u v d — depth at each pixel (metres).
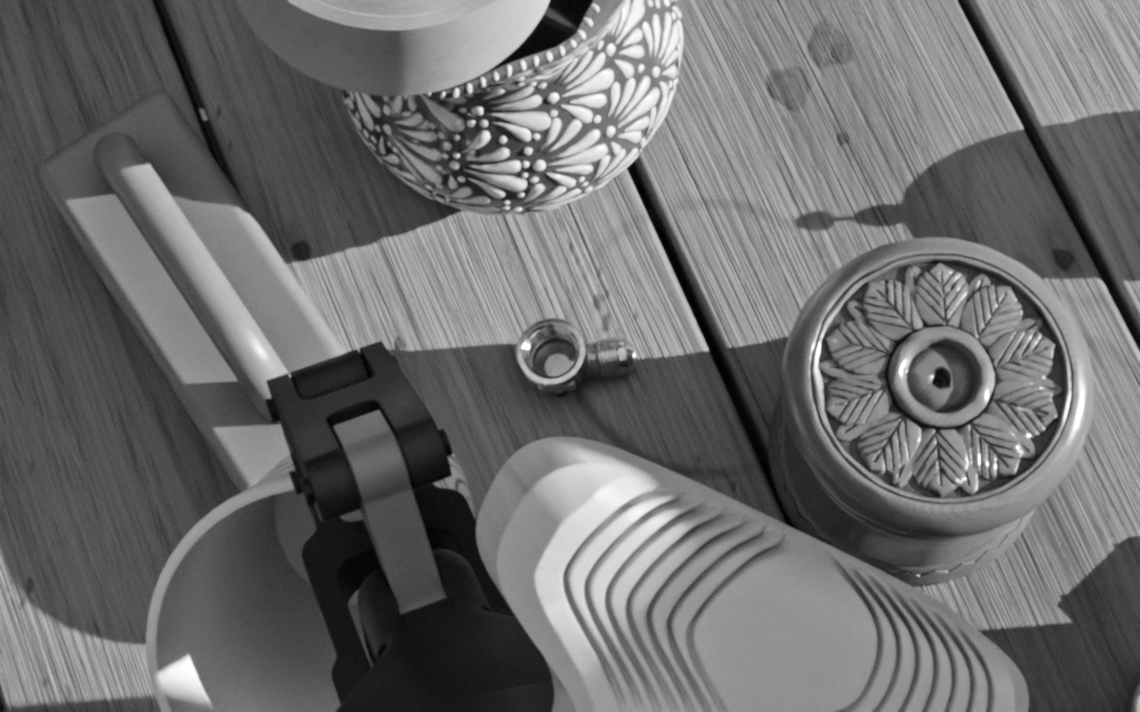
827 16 0.833
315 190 0.822
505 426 0.791
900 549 0.739
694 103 0.825
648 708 0.302
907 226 0.806
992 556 0.762
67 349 0.808
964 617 0.761
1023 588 0.763
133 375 0.804
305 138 0.829
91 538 0.786
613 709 0.301
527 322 0.802
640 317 0.800
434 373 0.798
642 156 0.819
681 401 0.790
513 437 0.789
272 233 0.818
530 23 0.672
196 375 0.758
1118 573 0.763
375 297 0.808
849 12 0.833
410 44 0.637
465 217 0.816
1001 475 0.676
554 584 0.293
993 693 0.315
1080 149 0.811
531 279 0.807
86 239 0.777
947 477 0.676
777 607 0.302
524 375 0.796
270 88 0.836
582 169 0.756
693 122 0.823
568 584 0.295
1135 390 0.782
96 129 0.790
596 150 0.754
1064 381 0.684
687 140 0.821
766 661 0.304
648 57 0.754
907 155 0.814
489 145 0.743
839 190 0.811
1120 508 0.770
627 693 0.301
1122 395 0.782
